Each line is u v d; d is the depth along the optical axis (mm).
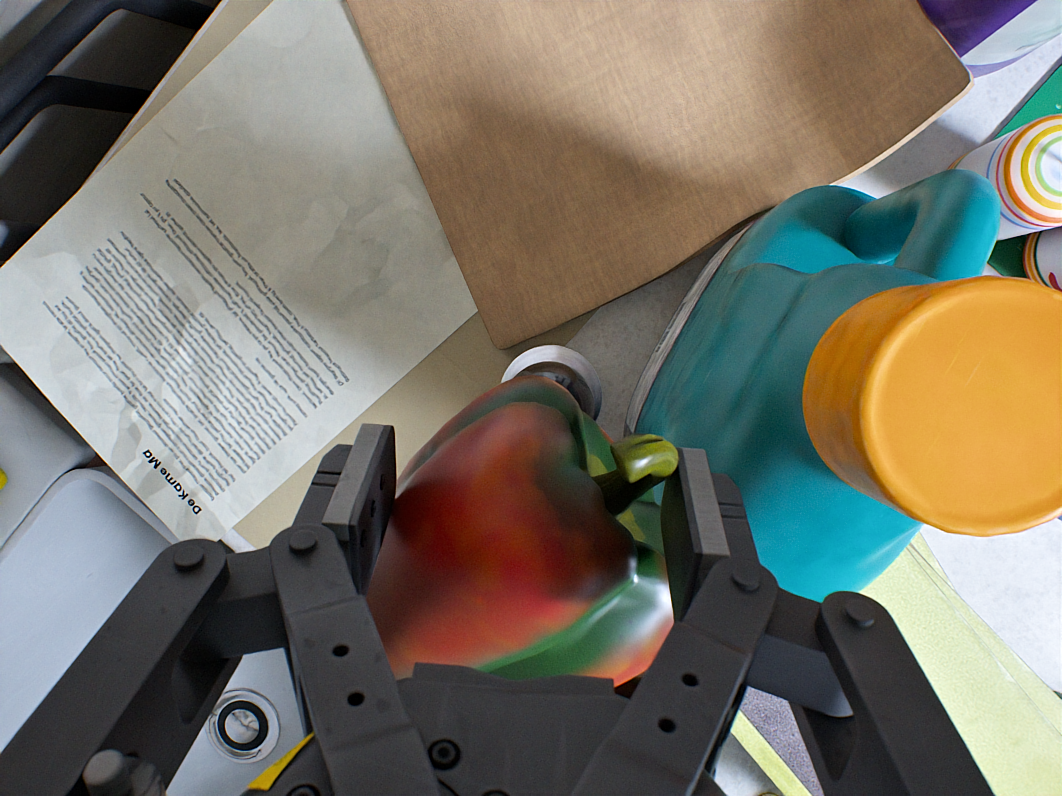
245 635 143
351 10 451
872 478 176
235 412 479
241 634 143
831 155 412
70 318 483
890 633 133
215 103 465
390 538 182
